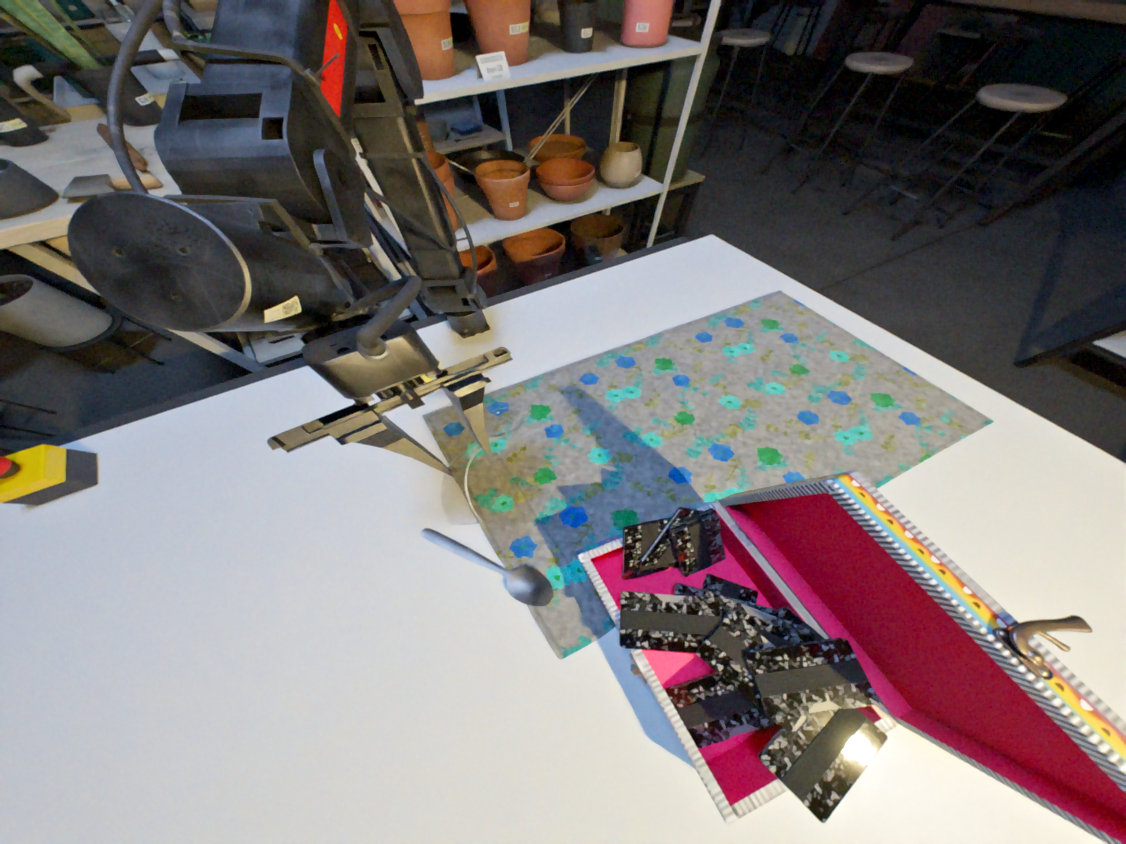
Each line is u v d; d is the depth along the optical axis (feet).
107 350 5.067
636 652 0.967
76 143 2.623
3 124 2.470
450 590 1.226
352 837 0.913
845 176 7.647
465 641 1.143
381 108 0.959
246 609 1.201
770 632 1.005
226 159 0.510
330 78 0.652
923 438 1.513
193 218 0.392
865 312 5.303
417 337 0.487
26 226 2.009
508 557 1.270
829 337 1.846
